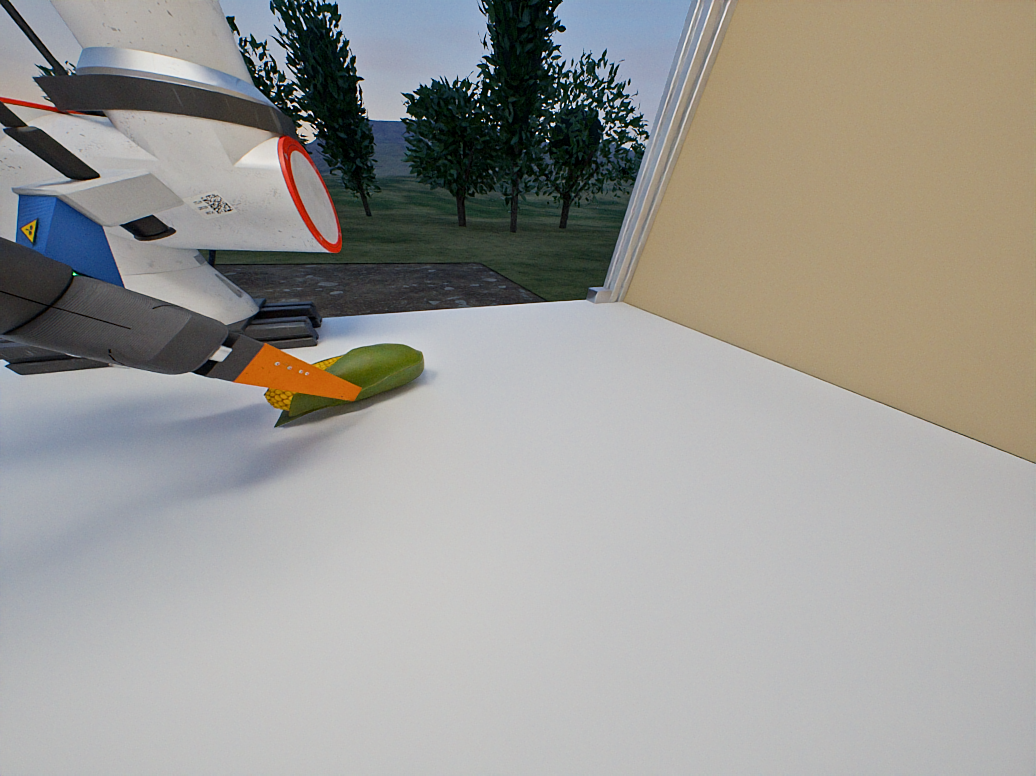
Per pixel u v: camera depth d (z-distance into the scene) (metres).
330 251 0.307
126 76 0.183
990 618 0.153
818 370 0.381
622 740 0.110
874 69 0.276
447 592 0.149
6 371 0.291
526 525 0.183
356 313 2.336
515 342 0.426
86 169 0.113
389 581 0.152
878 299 0.316
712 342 0.473
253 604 0.140
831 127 0.310
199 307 0.303
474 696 0.118
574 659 0.130
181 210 0.235
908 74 0.261
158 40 0.183
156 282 0.277
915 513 0.208
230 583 0.147
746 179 0.388
